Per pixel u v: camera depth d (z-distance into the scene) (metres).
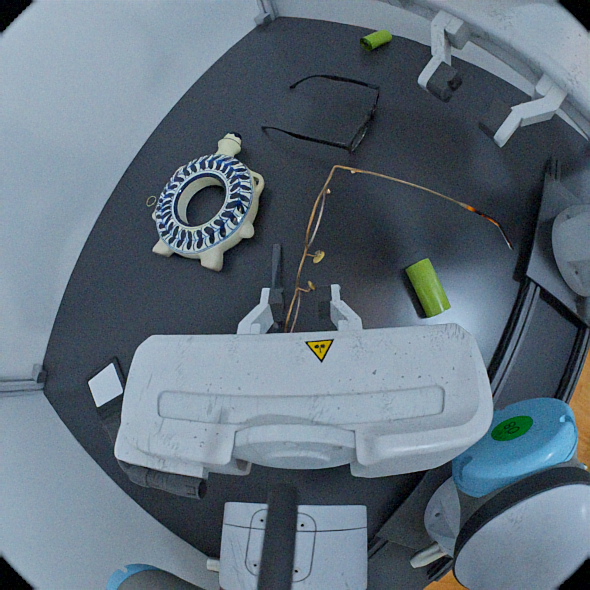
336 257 0.347
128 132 0.398
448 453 0.101
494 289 0.305
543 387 0.270
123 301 0.397
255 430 0.109
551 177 0.279
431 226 0.331
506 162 0.321
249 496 0.321
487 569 0.060
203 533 0.321
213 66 0.451
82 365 0.399
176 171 0.384
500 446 0.119
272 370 0.140
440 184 0.336
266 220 0.371
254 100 0.411
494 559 0.061
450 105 0.349
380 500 0.291
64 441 0.357
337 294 0.185
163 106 0.428
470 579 0.066
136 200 0.422
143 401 0.131
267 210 0.373
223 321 0.361
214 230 0.339
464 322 0.308
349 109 0.377
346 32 0.410
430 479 0.262
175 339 0.160
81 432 0.384
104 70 0.274
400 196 0.344
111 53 0.261
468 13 0.063
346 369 0.136
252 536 0.076
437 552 0.197
